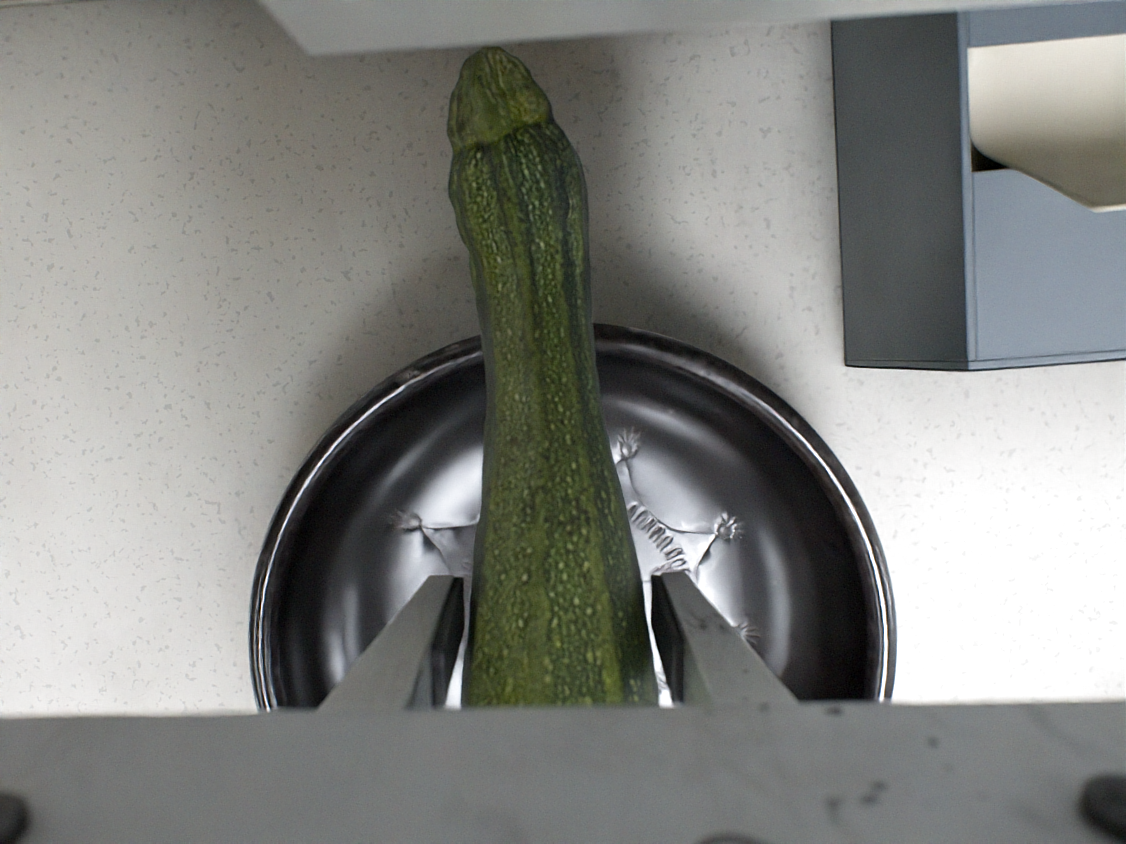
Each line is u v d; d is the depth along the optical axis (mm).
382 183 258
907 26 193
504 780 57
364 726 64
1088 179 158
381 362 263
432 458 245
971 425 260
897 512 263
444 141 256
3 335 266
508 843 51
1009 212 171
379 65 255
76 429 268
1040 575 264
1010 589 265
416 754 60
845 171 245
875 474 262
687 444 243
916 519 263
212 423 267
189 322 264
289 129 257
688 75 252
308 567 234
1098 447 259
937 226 185
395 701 110
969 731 63
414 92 255
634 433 245
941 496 262
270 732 63
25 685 277
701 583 253
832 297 257
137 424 268
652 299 259
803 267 257
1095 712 65
